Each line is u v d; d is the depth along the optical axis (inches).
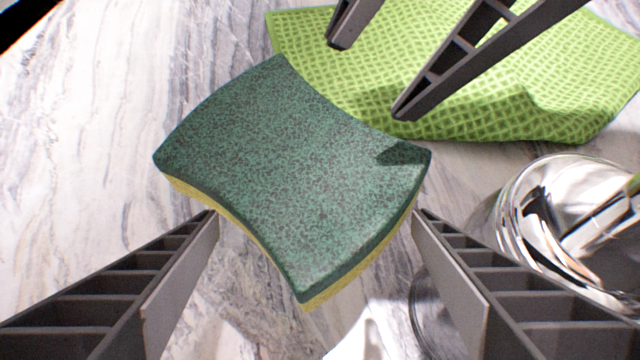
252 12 14.23
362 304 9.27
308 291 5.19
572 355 3.20
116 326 3.13
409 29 13.07
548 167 5.76
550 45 13.96
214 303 9.08
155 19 13.74
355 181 5.83
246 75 6.93
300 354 8.65
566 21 14.62
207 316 8.93
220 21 13.89
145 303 3.53
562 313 3.66
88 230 9.77
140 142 11.16
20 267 9.22
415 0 13.82
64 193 10.23
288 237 5.49
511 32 4.39
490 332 3.48
